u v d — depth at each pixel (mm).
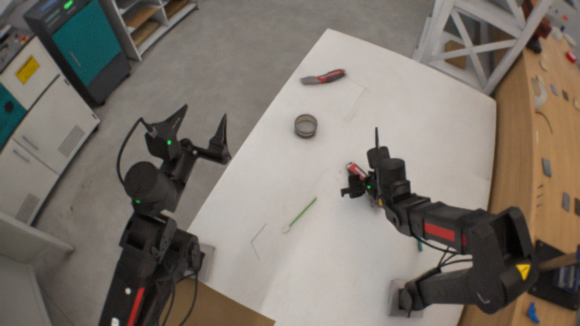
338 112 872
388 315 604
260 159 794
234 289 633
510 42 791
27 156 1307
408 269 656
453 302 375
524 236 276
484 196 746
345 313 609
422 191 754
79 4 1358
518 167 647
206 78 2139
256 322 597
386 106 889
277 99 893
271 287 638
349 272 656
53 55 1547
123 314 353
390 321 597
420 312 589
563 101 968
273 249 681
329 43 1027
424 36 1700
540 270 606
